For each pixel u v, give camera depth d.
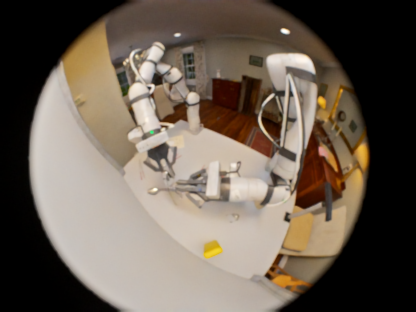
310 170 0.634
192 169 0.625
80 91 0.285
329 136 0.542
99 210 0.133
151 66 0.261
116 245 0.094
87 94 0.380
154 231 0.310
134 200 0.446
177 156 0.697
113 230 0.126
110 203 0.208
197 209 0.473
